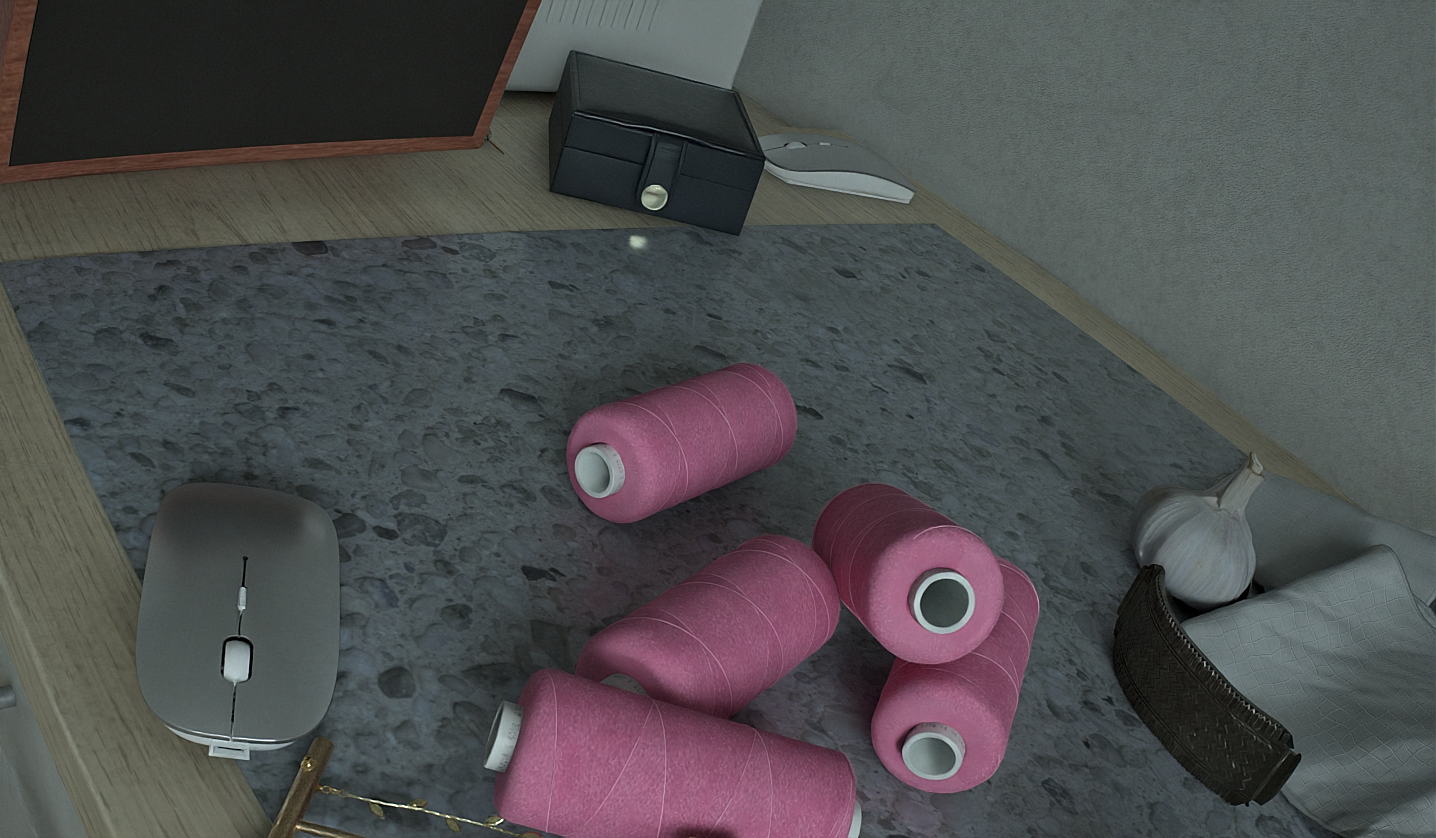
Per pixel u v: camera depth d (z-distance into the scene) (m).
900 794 0.420
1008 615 0.448
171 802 0.327
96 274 0.516
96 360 0.469
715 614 0.398
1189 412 0.760
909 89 0.985
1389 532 0.586
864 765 0.427
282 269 0.567
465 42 0.621
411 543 0.446
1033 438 0.663
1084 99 0.877
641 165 0.722
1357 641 0.546
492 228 0.668
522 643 0.424
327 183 0.654
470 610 0.429
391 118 0.627
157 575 0.361
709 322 0.653
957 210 0.926
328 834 0.325
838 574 0.434
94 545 0.394
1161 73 0.831
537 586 0.450
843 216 0.840
